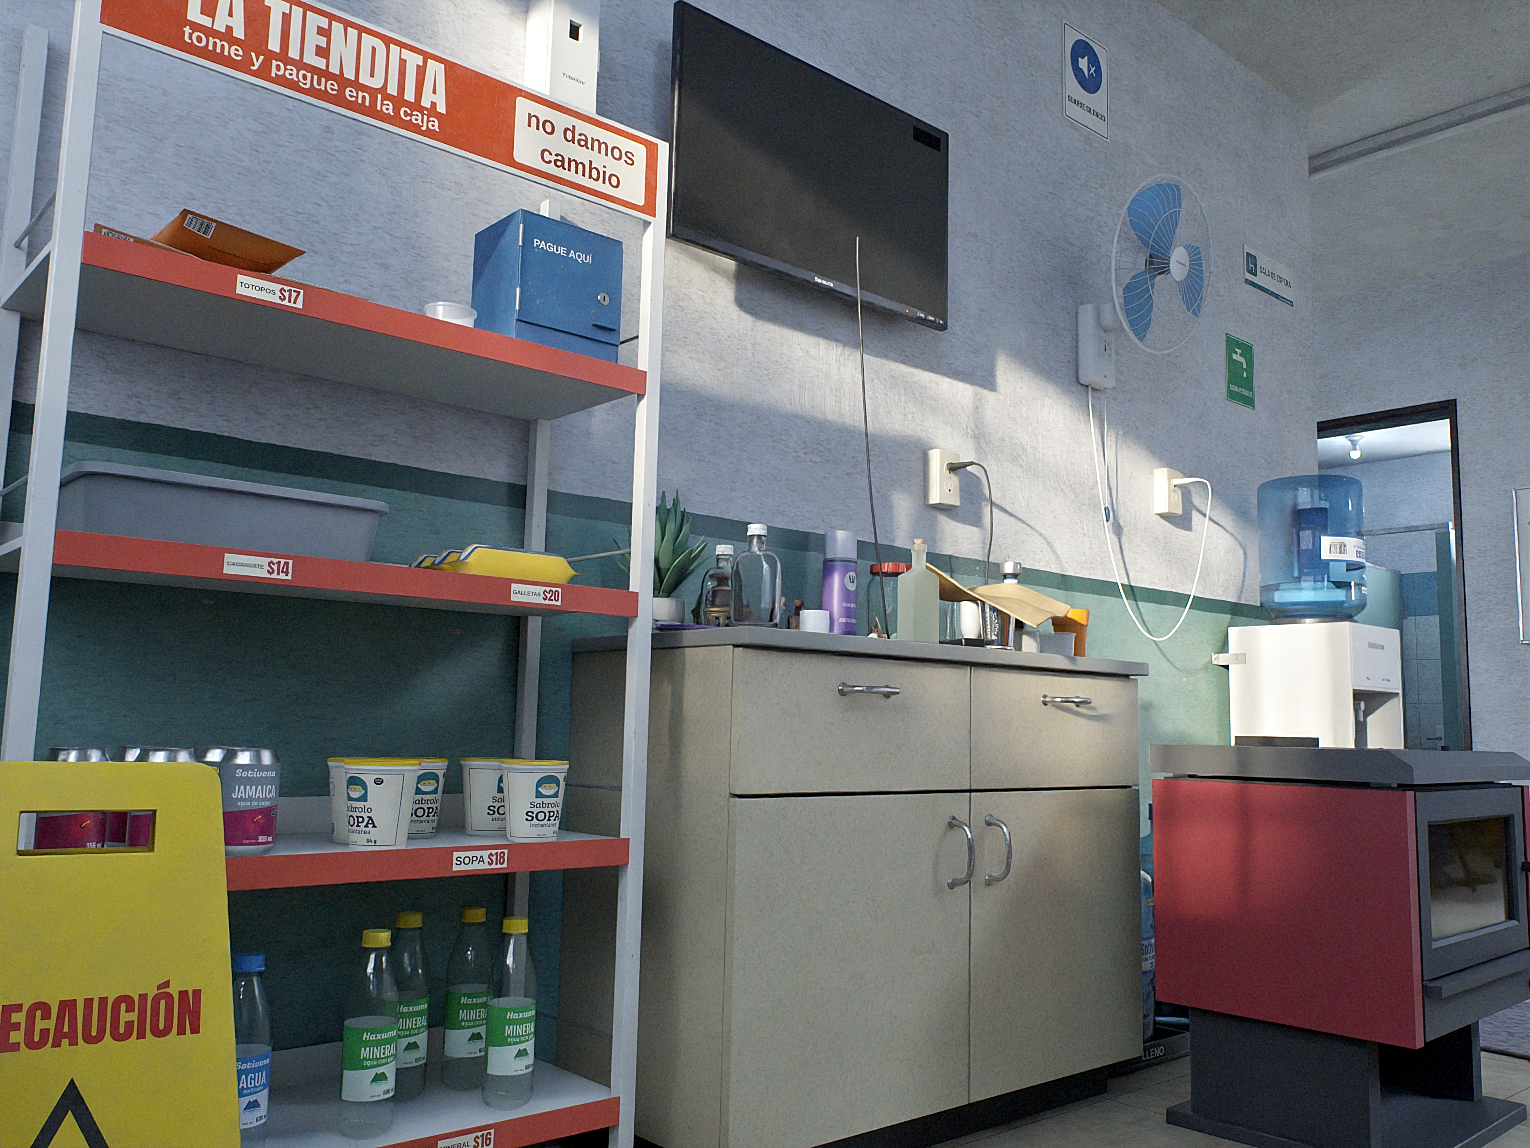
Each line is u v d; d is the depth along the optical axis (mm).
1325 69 3838
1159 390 3352
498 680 1975
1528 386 5171
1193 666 3358
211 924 1058
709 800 1766
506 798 1686
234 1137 1008
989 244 2907
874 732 1913
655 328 1820
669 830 1827
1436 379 5448
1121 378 3234
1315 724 3226
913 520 2657
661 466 2223
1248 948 2056
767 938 1740
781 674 1796
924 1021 1936
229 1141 1005
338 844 1599
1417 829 1925
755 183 2303
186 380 1697
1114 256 2865
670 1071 1770
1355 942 1936
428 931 1865
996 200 2938
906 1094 1897
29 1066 957
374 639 1845
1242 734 3371
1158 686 3236
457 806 1902
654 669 1895
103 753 1350
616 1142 1675
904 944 1920
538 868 1623
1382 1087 2324
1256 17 3570
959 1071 1980
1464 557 5290
